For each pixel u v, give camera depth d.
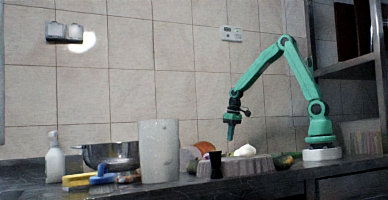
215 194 1.037
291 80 2.312
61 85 1.614
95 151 1.328
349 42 2.136
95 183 0.916
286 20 2.340
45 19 1.607
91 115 1.667
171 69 1.894
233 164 1.143
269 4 2.280
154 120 1.819
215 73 2.028
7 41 1.523
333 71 1.989
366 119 2.648
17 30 1.546
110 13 1.758
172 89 1.886
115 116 1.722
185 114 1.910
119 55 1.760
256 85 2.166
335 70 1.973
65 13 1.652
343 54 2.102
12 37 1.534
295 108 2.307
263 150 2.146
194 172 1.306
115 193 0.921
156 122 1.824
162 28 1.890
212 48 2.034
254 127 2.129
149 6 1.865
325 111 1.535
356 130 2.581
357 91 2.627
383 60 1.701
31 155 1.527
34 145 1.537
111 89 1.725
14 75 1.524
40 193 1.040
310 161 1.489
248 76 1.653
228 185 1.062
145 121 1.796
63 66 1.626
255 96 2.155
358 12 2.084
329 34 2.534
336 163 1.313
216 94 2.019
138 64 1.805
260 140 2.142
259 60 1.641
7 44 1.522
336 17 2.107
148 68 1.830
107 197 0.885
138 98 1.788
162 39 1.884
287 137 2.250
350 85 2.595
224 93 2.046
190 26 1.976
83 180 1.088
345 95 2.558
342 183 1.306
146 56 1.830
